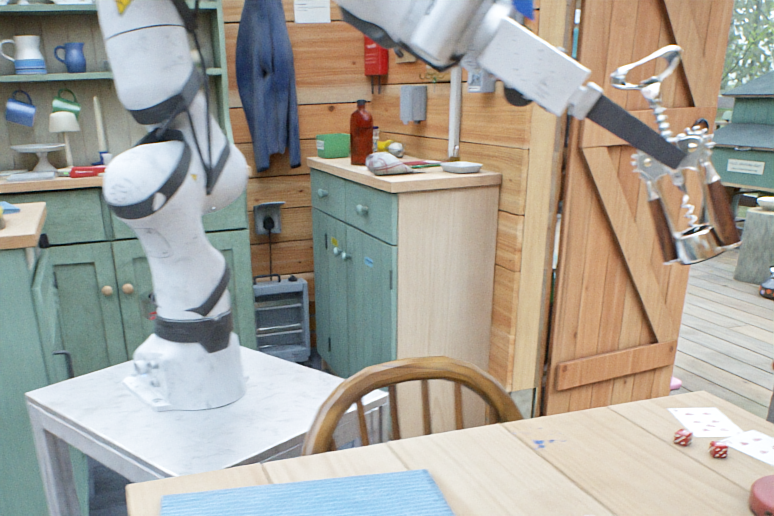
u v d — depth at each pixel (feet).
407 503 2.572
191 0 9.324
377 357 8.286
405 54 9.066
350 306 8.971
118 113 9.574
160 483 2.819
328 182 9.114
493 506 2.579
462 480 2.754
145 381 4.013
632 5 6.796
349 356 9.301
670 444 2.963
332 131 10.460
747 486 2.639
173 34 3.248
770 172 15.726
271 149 9.842
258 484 2.784
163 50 3.228
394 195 7.205
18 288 5.297
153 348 3.824
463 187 7.330
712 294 13.762
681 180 2.105
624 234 7.653
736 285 14.275
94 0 8.628
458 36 2.041
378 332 8.136
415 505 2.556
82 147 9.606
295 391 3.953
